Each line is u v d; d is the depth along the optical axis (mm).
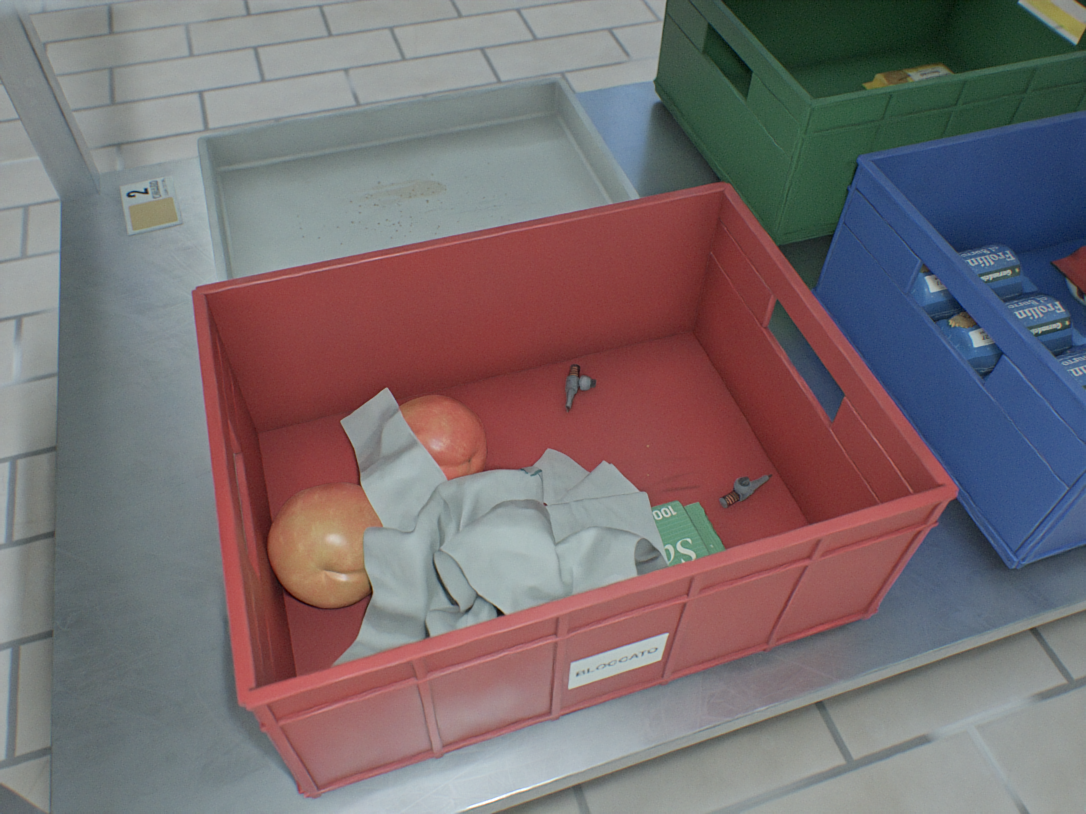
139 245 885
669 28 986
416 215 914
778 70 794
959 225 813
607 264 705
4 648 907
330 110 1535
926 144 725
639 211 673
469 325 707
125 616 632
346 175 955
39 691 880
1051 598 654
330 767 521
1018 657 920
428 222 907
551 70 1630
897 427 538
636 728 588
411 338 697
